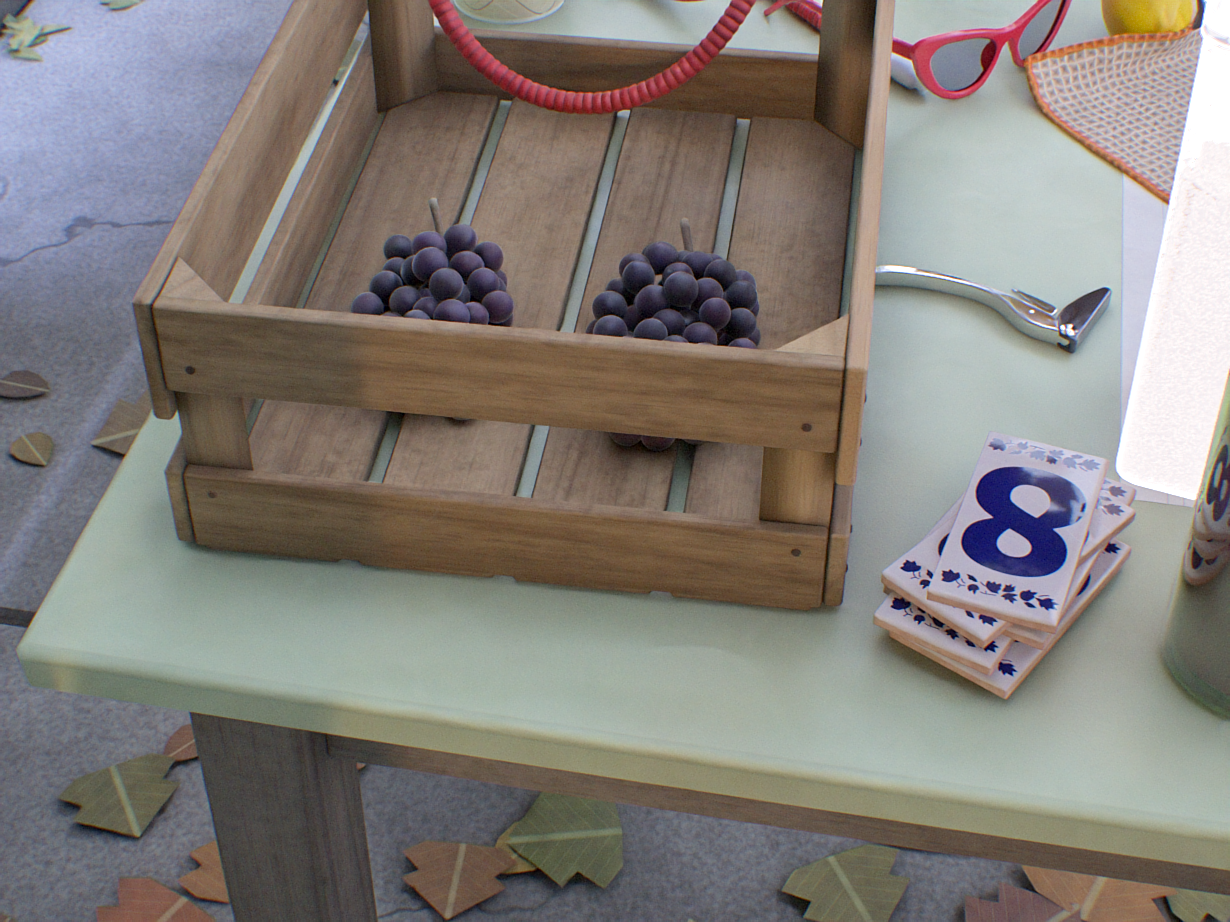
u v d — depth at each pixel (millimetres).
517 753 840
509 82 1078
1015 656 845
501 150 1140
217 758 967
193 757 1764
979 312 1042
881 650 863
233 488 876
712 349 793
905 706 840
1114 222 1103
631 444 943
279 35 976
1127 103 1191
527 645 865
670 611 880
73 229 2372
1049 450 900
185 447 876
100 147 2505
